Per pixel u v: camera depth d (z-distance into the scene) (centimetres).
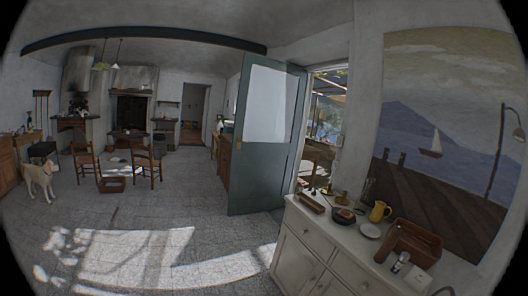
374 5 68.6
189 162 355.7
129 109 376.0
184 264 105.8
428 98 49.6
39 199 60.9
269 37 208.2
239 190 193.0
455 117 37.1
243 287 96.1
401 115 64.6
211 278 99.1
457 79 33.4
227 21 181.7
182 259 110.6
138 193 188.5
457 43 27.9
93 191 147.1
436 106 46.1
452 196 36.0
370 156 85.0
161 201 188.9
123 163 265.0
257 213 210.3
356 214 76.2
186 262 108.7
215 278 100.1
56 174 126.2
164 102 410.4
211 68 444.0
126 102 366.5
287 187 225.7
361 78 90.1
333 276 54.3
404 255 32.4
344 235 59.1
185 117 834.9
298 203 86.3
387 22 64.3
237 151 178.9
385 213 68.5
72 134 242.3
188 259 112.8
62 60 151.9
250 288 96.0
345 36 104.2
